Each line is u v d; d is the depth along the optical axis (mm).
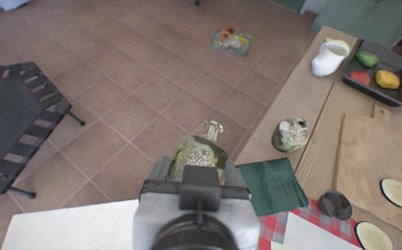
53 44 1953
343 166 510
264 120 595
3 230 1070
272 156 529
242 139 1521
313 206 463
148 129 1499
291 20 2621
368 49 829
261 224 431
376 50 815
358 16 2077
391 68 794
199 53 2070
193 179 142
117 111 1568
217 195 134
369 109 657
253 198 447
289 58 2150
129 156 1366
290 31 2464
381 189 480
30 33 2020
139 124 1518
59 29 2096
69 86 1671
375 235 430
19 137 1115
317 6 2573
